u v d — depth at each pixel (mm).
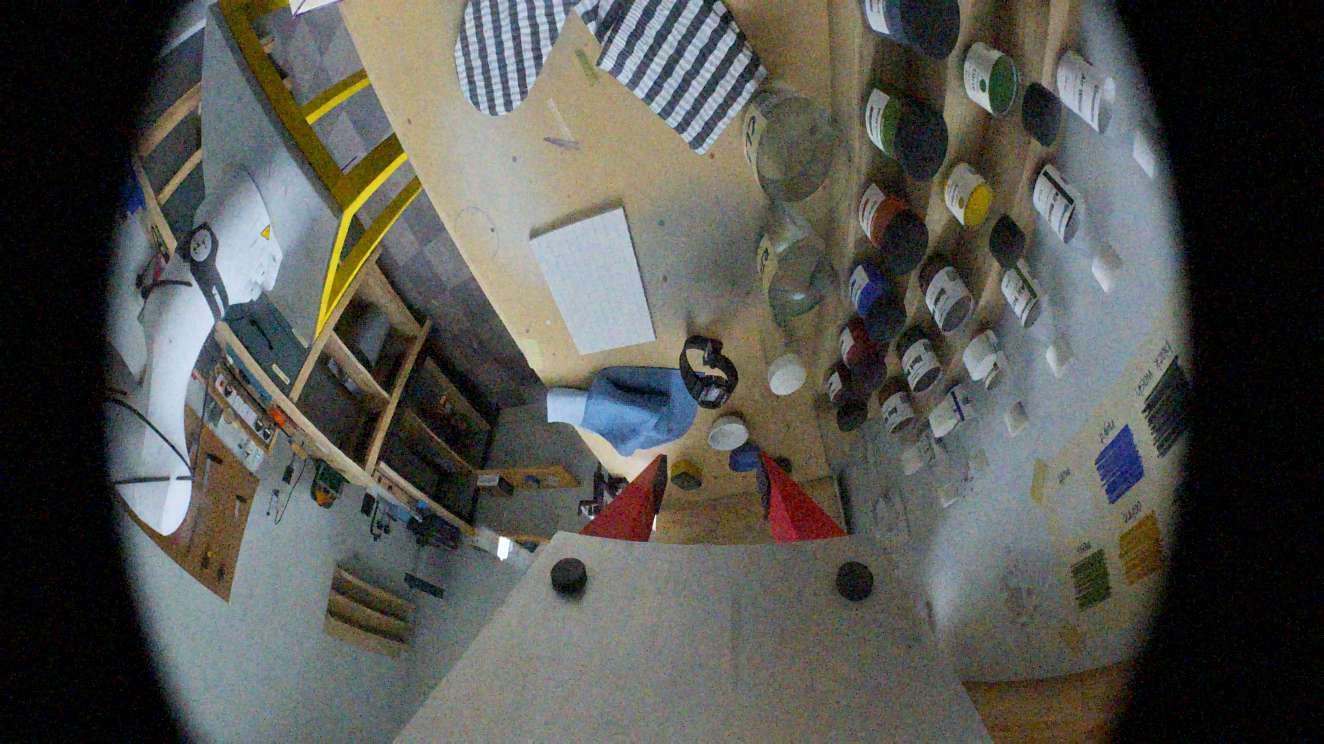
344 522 1155
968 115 101
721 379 338
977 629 162
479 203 269
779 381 324
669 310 360
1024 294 101
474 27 158
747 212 274
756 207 269
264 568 561
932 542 287
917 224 150
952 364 196
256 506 597
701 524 733
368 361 1327
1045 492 99
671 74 192
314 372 1085
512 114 215
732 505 731
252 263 168
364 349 1180
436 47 163
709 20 163
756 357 407
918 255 165
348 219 252
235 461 505
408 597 1488
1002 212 105
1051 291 91
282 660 488
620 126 228
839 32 143
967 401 192
